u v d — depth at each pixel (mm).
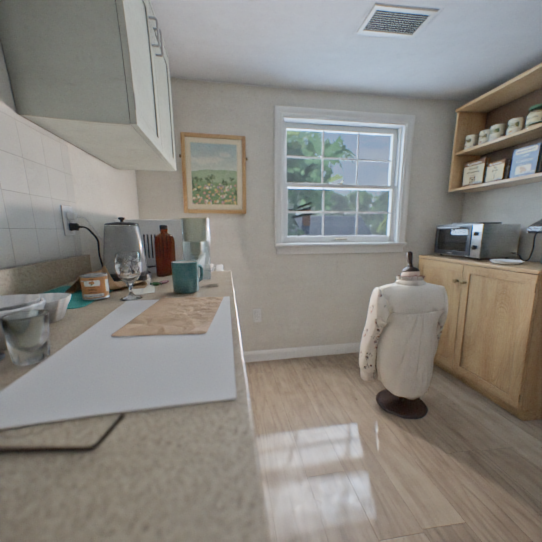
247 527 187
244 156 2036
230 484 217
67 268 1023
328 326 2412
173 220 1267
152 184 1978
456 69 1851
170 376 369
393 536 1026
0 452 253
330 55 1666
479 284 1809
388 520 1076
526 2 1367
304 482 1222
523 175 1805
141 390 337
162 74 1411
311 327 2385
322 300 2361
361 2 1302
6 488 222
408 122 2224
